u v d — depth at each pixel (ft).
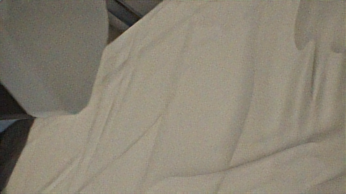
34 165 1.878
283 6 1.255
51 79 0.257
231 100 1.215
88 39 0.284
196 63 1.415
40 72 0.251
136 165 1.374
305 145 0.975
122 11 2.169
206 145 1.197
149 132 1.411
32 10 0.250
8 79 0.255
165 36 1.629
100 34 0.293
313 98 1.023
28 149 2.000
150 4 5.623
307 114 1.013
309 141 0.973
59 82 0.262
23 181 1.877
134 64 1.692
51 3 0.261
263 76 1.173
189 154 1.227
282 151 1.011
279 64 1.153
